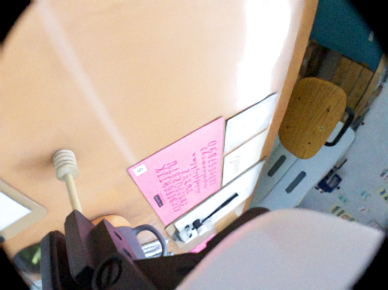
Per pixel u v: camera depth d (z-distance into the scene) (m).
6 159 0.143
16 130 0.136
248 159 0.465
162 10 0.146
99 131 0.184
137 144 0.225
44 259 0.058
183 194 0.379
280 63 0.290
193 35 0.177
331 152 0.928
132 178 0.259
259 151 0.476
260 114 0.355
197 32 0.177
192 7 0.158
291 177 1.073
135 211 0.317
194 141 0.286
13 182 0.158
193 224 0.509
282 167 1.112
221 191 0.488
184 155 0.294
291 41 0.270
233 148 0.382
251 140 0.404
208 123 0.280
